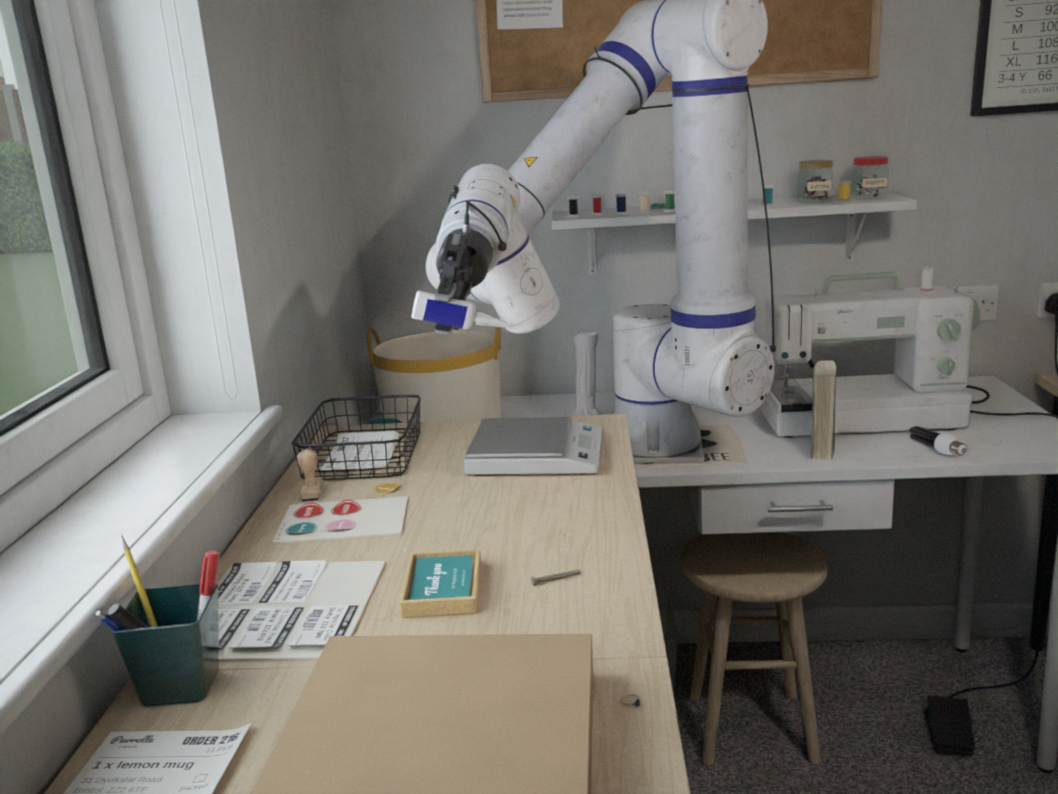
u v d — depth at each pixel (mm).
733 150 1680
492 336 2262
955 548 2552
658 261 2357
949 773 2126
